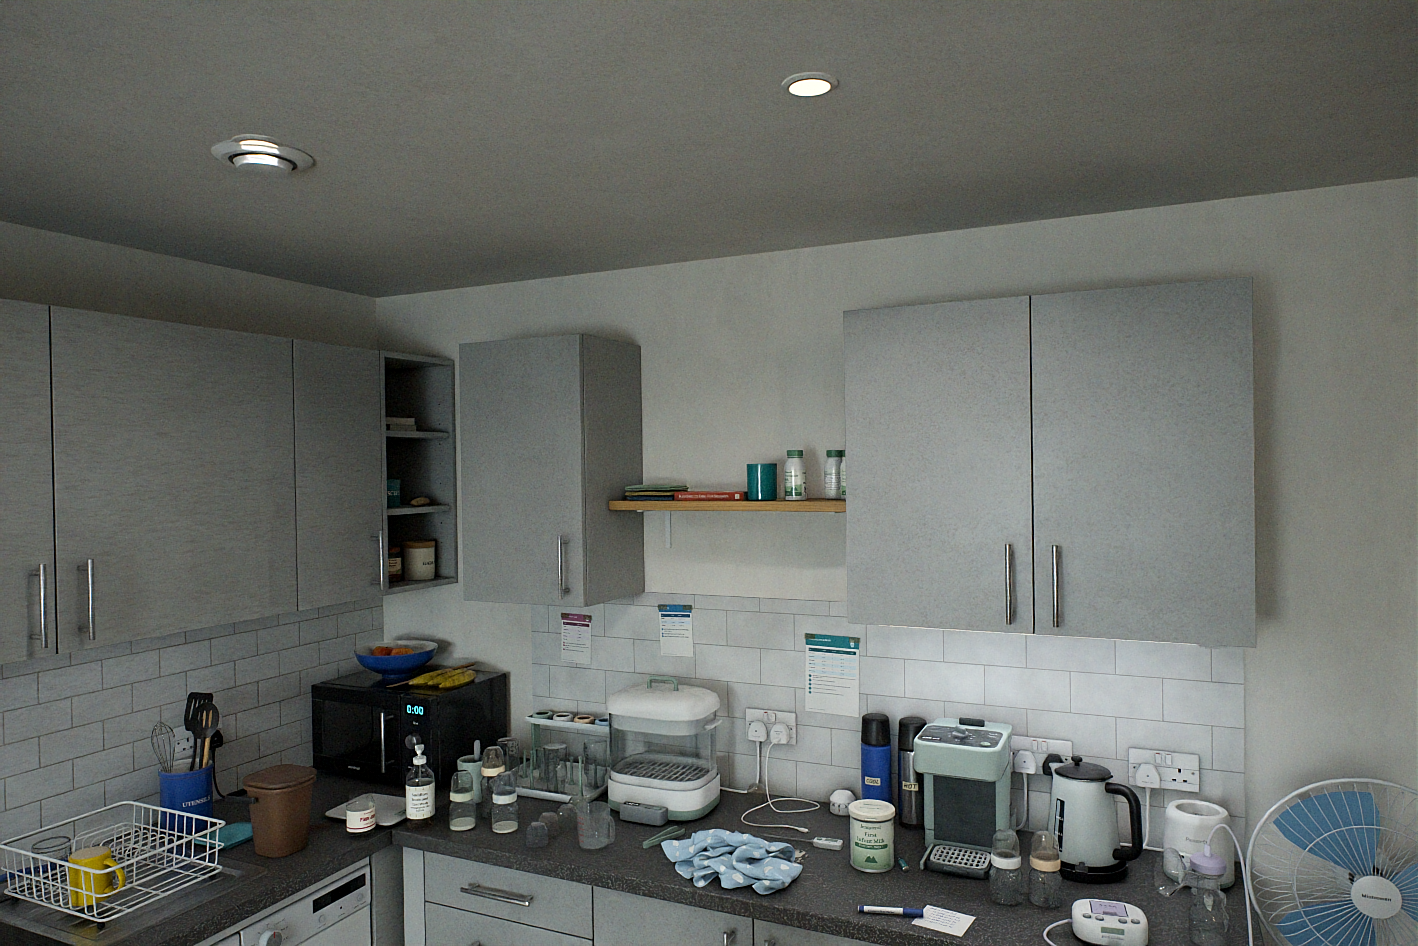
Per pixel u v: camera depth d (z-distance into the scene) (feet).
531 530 8.348
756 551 8.615
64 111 4.956
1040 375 6.523
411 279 9.504
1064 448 6.464
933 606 6.858
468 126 5.264
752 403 8.610
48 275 7.383
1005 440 6.628
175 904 6.585
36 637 6.192
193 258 8.419
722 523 8.756
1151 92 4.924
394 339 10.403
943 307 6.796
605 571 8.456
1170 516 6.194
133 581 6.855
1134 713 7.268
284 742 9.311
